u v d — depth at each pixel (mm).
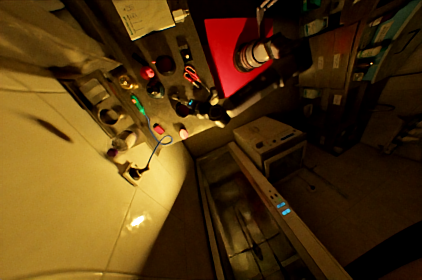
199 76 690
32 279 155
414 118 1003
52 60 257
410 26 765
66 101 298
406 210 873
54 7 346
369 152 1427
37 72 250
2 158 170
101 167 344
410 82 985
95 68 399
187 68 650
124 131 431
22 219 163
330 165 1527
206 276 609
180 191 882
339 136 1484
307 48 240
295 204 1303
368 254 760
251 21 683
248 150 1548
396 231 803
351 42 912
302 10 1177
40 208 179
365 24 798
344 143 1709
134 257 303
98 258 222
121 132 422
